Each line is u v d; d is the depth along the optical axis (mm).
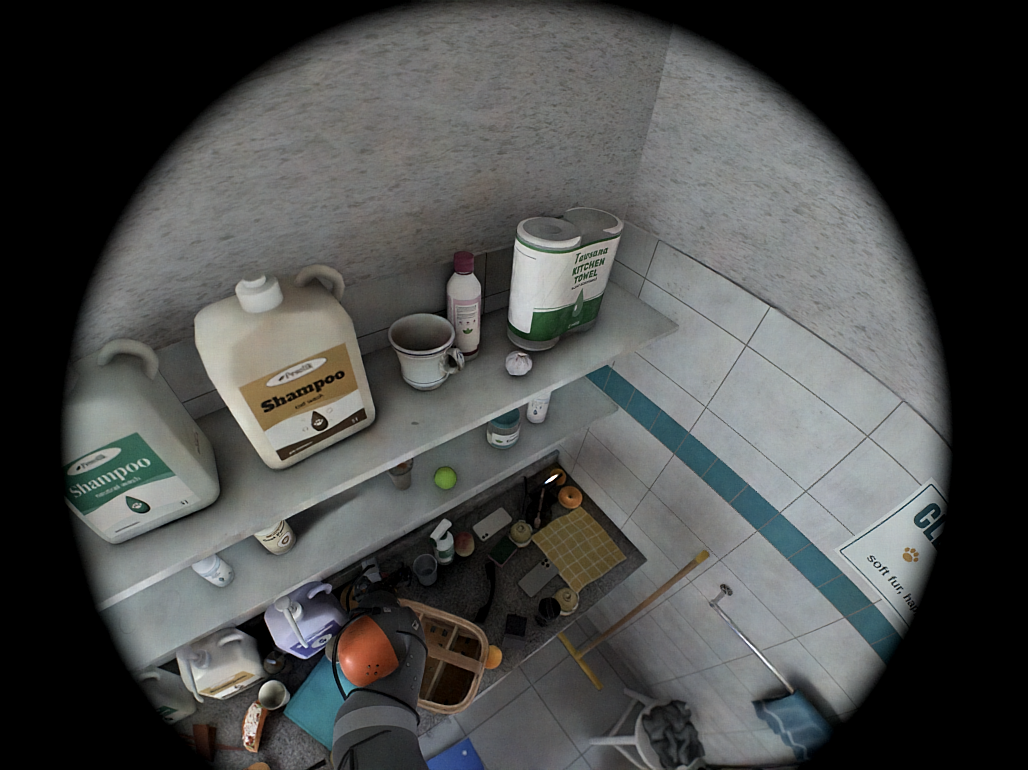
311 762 950
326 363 497
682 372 977
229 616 724
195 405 599
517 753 1696
